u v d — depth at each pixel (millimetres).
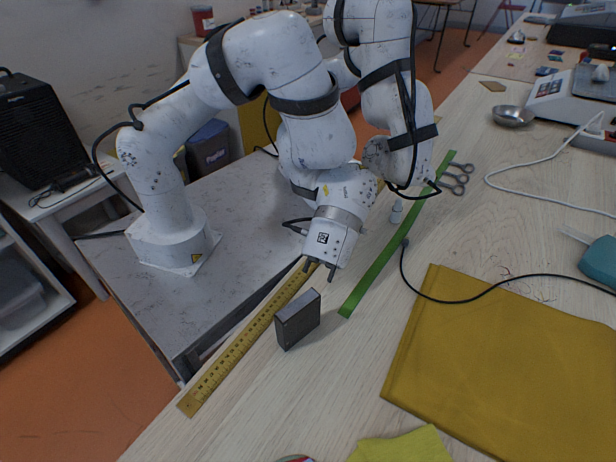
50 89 1183
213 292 609
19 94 1116
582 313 512
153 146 498
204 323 561
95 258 670
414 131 479
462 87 1224
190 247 620
